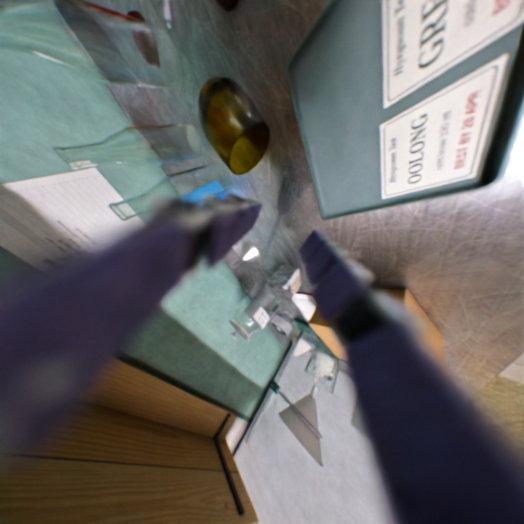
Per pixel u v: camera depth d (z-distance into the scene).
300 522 0.427
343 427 0.539
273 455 0.554
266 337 0.726
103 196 0.297
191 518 0.283
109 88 0.285
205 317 0.481
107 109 0.294
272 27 0.134
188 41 0.188
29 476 0.182
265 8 0.130
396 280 0.209
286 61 0.142
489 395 1.115
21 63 0.227
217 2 0.141
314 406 0.376
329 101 0.138
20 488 0.172
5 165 0.224
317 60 0.127
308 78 0.137
